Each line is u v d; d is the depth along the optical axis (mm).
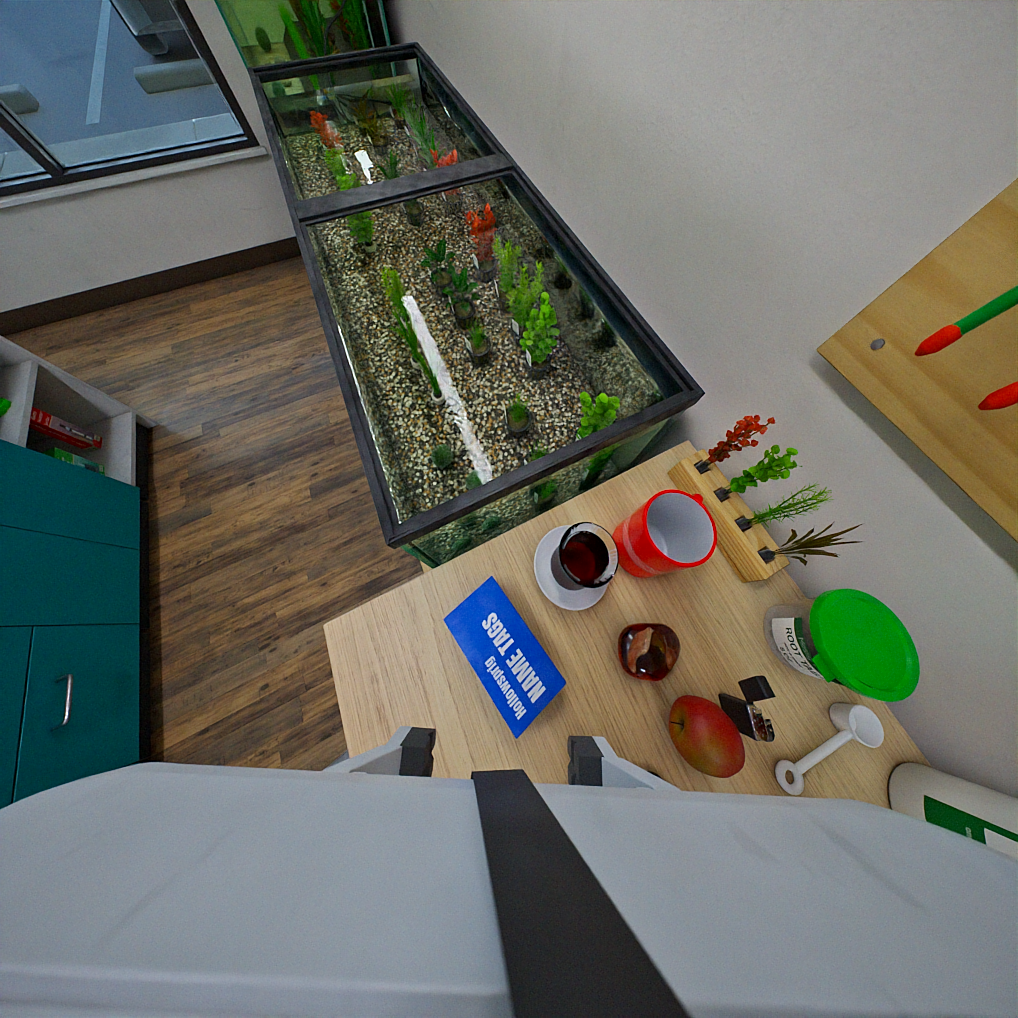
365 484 1376
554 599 336
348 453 1433
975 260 185
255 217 1720
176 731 1029
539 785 65
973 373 200
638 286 444
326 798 57
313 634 1147
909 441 249
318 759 1010
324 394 1554
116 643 981
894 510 273
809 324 280
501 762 295
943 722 297
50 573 895
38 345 1629
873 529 292
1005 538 222
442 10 657
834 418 289
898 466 260
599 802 60
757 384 342
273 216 1750
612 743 303
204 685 1079
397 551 1269
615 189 420
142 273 1695
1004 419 196
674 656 311
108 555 1053
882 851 52
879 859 50
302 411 1513
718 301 348
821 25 214
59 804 52
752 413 359
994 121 172
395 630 336
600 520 389
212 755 1007
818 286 265
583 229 506
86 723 849
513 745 300
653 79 325
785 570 371
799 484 339
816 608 285
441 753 297
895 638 275
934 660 286
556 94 454
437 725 305
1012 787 268
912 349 220
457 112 662
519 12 462
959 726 287
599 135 412
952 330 177
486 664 281
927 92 187
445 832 51
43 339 1645
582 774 93
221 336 1682
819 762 301
